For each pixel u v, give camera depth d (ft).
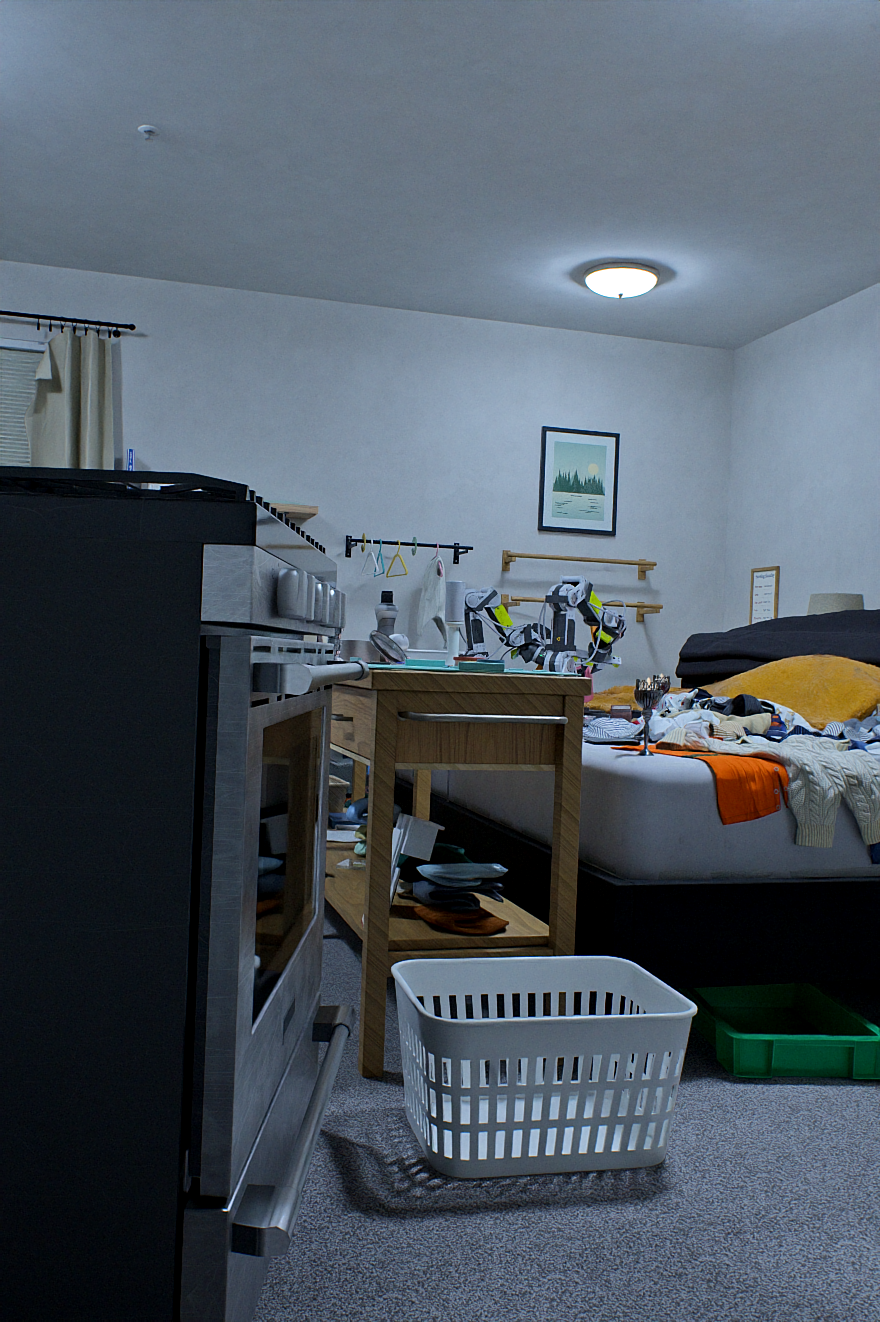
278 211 14.798
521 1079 6.785
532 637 12.749
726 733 9.001
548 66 10.920
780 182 13.320
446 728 7.281
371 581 18.719
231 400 18.066
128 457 17.141
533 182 13.589
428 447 18.943
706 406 20.302
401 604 18.861
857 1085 7.238
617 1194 5.626
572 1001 6.898
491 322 19.203
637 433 19.952
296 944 5.265
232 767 3.782
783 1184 5.807
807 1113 6.749
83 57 11.091
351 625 18.641
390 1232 5.171
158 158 13.328
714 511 20.376
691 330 19.339
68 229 15.739
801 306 17.833
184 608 3.780
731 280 16.760
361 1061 7.064
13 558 3.787
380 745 7.032
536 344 19.424
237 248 16.228
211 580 3.777
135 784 3.785
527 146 12.641
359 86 11.448
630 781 7.554
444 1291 4.708
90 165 13.598
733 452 20.314
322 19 10.260
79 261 17.046
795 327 18.607
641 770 7.546
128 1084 3.790
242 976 3.854
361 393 18.626
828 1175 5.930
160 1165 3.790
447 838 10.638
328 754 6.186
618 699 13.525
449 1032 5.647
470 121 12.104
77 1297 3.796
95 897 3.789
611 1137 5.883
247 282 17.718
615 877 7.421
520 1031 5.703
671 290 17.313
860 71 10.789
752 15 9.933
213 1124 3.789
